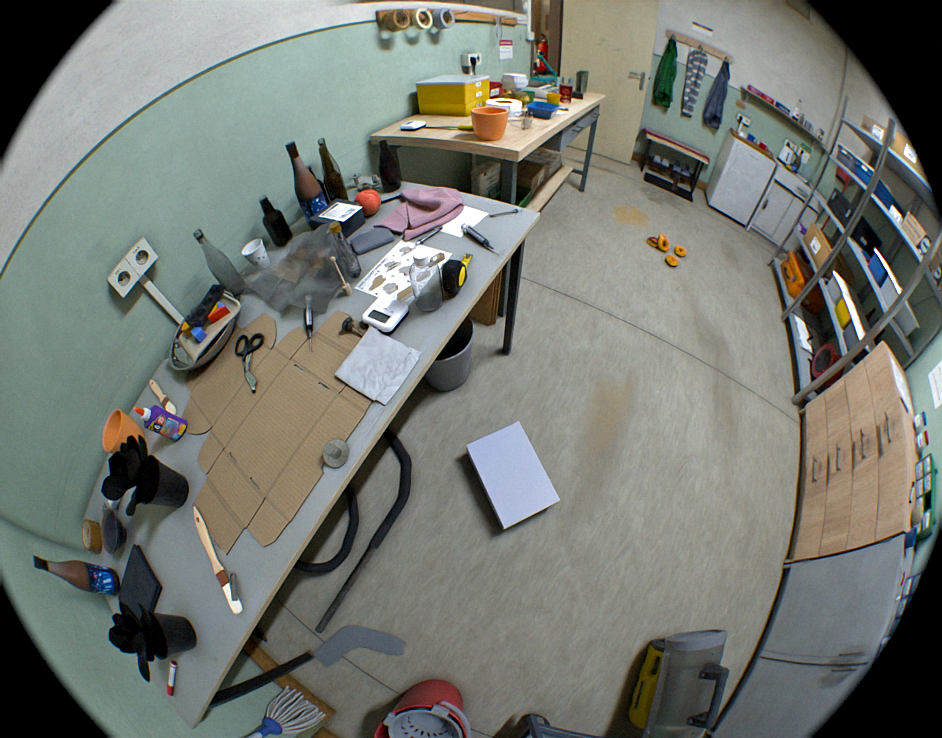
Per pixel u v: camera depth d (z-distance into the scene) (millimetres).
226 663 280
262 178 714
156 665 217
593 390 1304
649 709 482
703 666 439
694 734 256
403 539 1047
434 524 1072
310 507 450
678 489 1043
